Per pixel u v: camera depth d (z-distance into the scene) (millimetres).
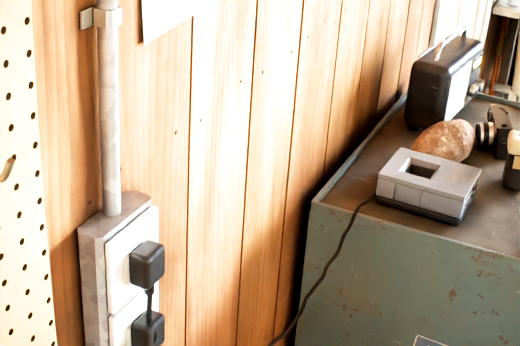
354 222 1323
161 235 918
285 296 1437
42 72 643
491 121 1593
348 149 1571
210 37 903
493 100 1823
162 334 834
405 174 1339
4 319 634
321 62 1283
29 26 572
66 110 688
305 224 1434
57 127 682
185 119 898
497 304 1268
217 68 941
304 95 1248
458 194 1288
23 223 627
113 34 687
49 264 676
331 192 1396
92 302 776
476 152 1575
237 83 1005
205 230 1032
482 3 2750
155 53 800
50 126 673
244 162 1094
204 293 1084
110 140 733
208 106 945
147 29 766
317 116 1335
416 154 1409
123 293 784
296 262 1444
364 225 1318
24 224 629
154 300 853
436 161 1390
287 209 1317
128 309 803
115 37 690
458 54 1627
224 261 1121
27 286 653
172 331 1017
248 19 984
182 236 971
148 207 806
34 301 668
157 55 804
